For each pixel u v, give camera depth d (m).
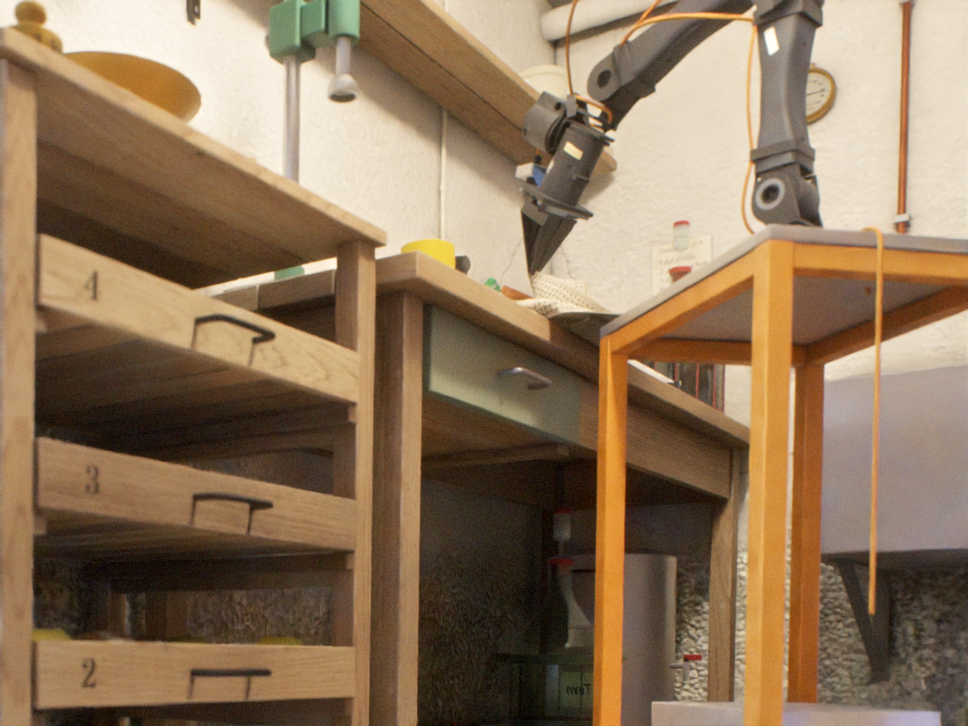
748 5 1.595
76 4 1.661
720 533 2.568
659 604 2.446
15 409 1.004
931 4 2.396
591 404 1.963
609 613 1.705
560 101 1.772
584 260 2.841
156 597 1.740
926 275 1.335
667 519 2.730
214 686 1.212
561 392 1.855
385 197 2.302
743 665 2.632
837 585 2.515
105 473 1.084
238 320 1.174
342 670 1.395
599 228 2.817
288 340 1.296
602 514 1.709
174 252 1.474
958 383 1.972
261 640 1.397
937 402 1.991
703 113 2.670
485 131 2.548
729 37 2.635
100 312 1.074
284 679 1.306
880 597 2.455
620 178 2.786
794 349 1.737
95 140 1.150
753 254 1.336
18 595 1.012
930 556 2.091
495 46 2.639
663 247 2.722
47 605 1.650
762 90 1.540
